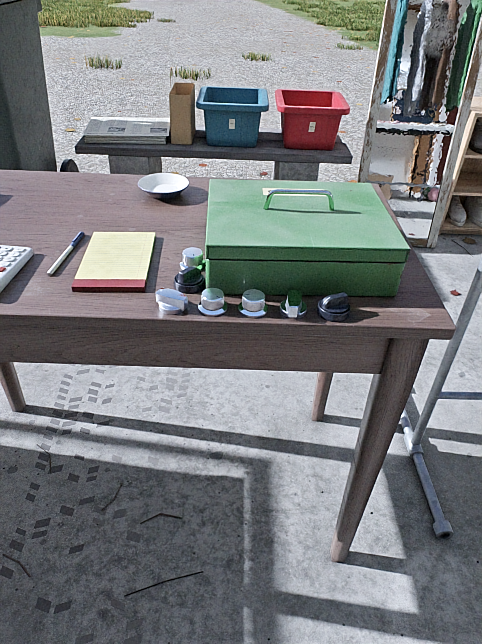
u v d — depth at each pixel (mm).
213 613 1097
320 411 1526
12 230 897
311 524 1275
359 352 789
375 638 1069
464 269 2335
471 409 1617
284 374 1719
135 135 2287
